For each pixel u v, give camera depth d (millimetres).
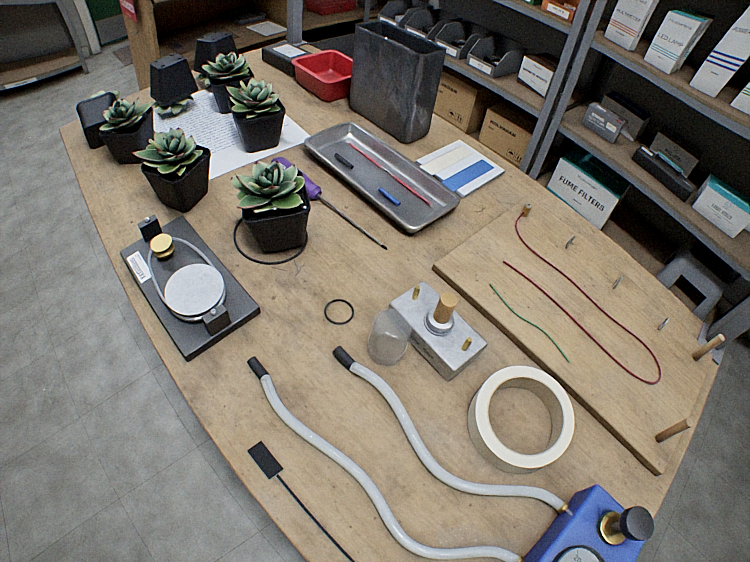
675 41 1004
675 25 983
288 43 757
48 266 1416
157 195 485
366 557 287
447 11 1995
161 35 1806
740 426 1256
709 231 1182
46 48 2412
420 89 543
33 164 1800
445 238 505
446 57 1694
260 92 521
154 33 1377
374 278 458
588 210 1637
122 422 1107
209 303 384
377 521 307
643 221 1754
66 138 581
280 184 427
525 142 1743
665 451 341
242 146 581
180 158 446
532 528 307
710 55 964
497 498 324
